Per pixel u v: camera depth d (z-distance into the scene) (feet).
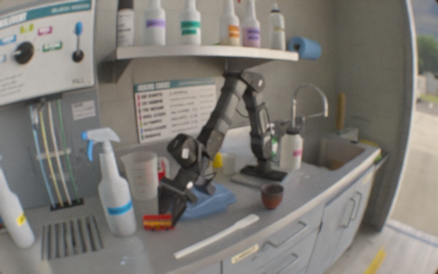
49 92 1.751
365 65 5.274
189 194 1.979
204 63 3.741
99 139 1.684
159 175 2.936
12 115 1.771
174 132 3.689
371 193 5.687
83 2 1.695
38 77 1.637
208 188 2.275
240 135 4.416
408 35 3.699
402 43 4.077
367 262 4.247
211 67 3.832
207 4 3.491
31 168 2.021
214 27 3.680
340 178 2.875
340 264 4.466
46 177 2.159
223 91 2.340
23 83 1.545
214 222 2.160
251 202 2.493
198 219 2.210
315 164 4.958
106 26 2.708
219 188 2.747
